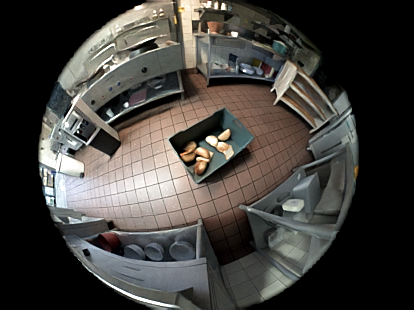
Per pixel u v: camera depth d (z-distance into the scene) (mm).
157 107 1202
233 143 999
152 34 499
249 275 235
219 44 627
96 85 404
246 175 894
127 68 480
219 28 414
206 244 525
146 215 763
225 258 554
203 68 1247
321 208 98
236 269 357
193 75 1503
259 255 408
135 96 1054
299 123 1171
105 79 428
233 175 898
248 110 1178
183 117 1124
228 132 921
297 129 1114
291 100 1026
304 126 1159
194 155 882
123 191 832
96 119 593
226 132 928
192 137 935
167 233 554
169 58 576
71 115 244
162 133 1055
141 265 141
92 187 807
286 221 223
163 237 539
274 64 1295
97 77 416
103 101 615
